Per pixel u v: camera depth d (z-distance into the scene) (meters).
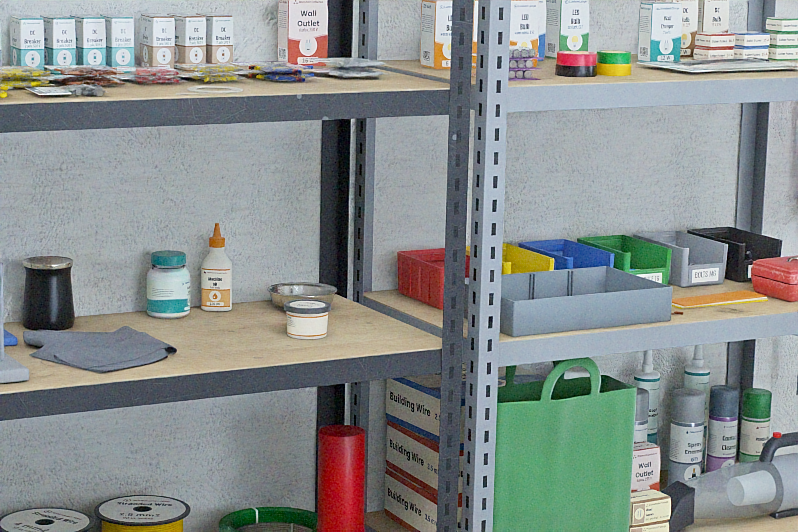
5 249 3.381
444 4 3.487
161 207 3.501
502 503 3.451
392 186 3.712
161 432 3.576
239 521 3.615
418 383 3.632
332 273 3.677
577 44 3.736
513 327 3.380
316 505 3.745
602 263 3.761
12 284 3.397
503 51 3.253
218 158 3.537
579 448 3.512
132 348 3.201
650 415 3.981
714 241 3.885
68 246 3.433
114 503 3.482
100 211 3.449
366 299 3.666
